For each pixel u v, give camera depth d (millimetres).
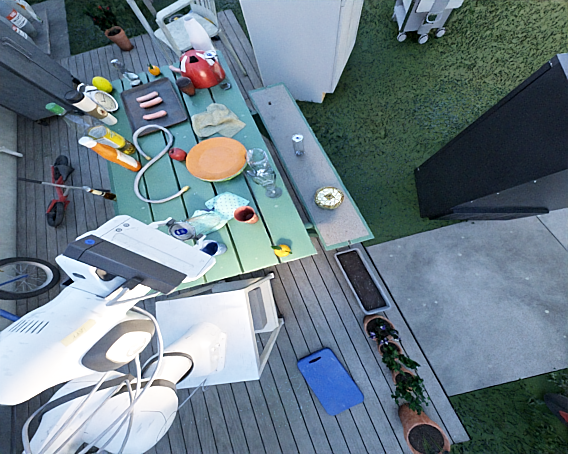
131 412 332
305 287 1335
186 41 1523
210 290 1391
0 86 1578
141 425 351
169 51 2131
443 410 1089
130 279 217
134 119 945
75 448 348
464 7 1872
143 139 907
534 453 1002
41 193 1772
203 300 759
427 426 963
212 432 1165
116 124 949
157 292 234
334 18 1108
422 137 1556
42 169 1849
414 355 1171
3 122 1952
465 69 1693
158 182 835
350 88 1755
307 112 1716
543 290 1197
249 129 864
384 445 1073
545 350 1117
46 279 1458
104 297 245
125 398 380
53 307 230
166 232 767
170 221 386
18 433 1261
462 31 1801
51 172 1683
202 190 803
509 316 1177
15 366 190
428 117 1600
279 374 1211
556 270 1219
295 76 1539
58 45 2356
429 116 1585
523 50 1689
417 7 1528
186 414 1201
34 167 1870
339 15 1090
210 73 903
